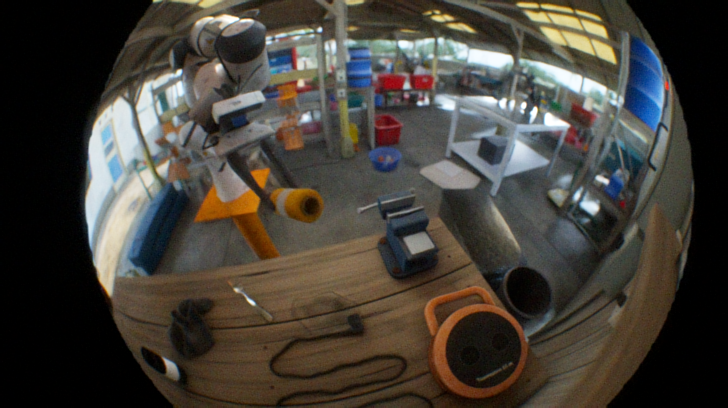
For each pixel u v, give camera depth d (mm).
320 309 434
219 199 749
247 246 1523
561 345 413
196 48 285
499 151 2149
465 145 2655
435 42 4555
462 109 5118
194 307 339
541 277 937
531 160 2453
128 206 1640
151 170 1539
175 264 1203
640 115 762
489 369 263
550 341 556
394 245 535
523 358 267
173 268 1163
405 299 468
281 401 237
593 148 1363
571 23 1868
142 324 198
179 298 356
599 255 1386
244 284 455
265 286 463
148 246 1008
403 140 3246
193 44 279
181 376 154
